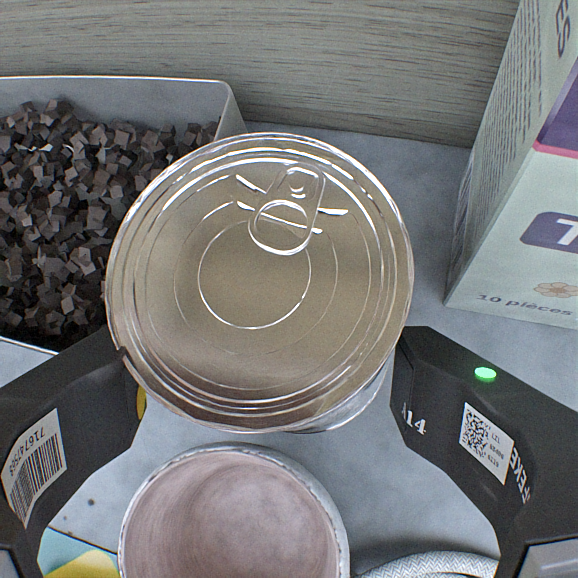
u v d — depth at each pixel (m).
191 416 0.111
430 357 0.117
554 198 0.112
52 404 0.094
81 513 0.213
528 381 0.206
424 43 0.179
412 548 0.193
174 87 0.201
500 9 0.153
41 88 0.218
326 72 0.208
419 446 0.120
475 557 0.180
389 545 0.194
